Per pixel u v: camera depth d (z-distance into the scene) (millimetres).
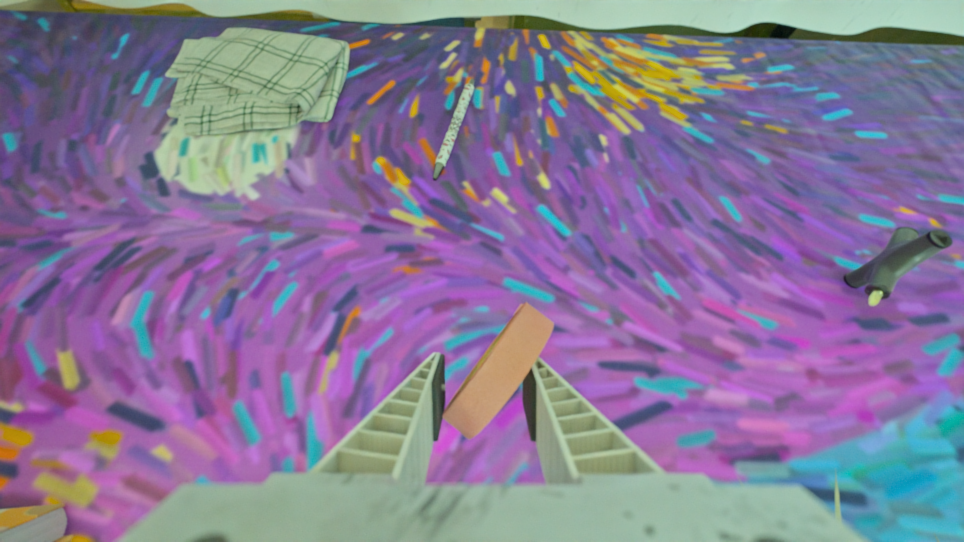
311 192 364
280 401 281
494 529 55
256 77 408
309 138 394
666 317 315
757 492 62
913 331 313
